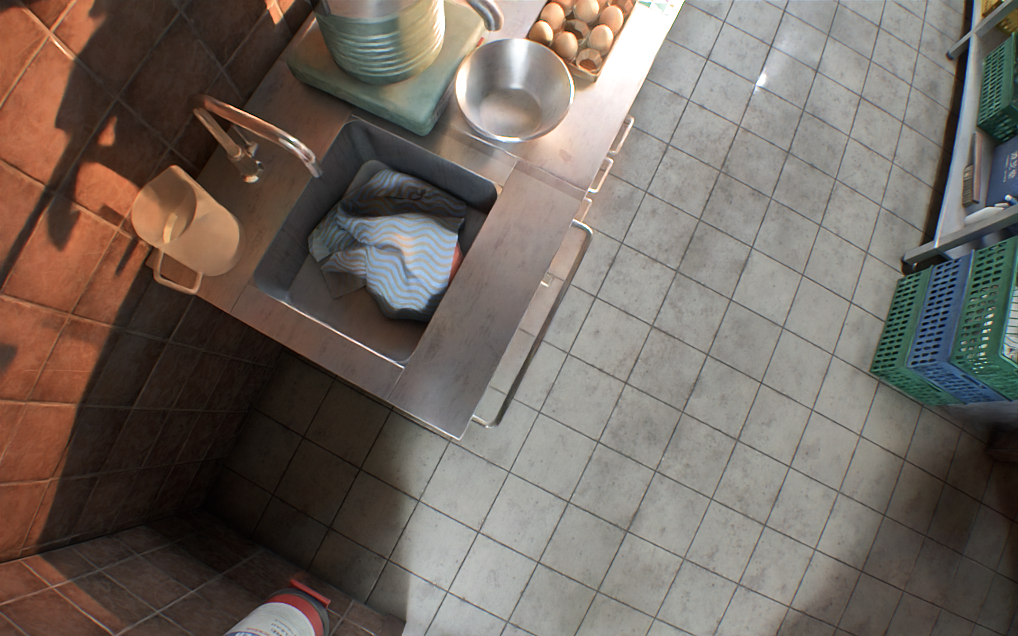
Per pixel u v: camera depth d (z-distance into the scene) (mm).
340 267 1060
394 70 868
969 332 1349
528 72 955
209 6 766
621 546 1649
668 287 1796
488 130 969
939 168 1909
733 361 1757
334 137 963
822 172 1886
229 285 912
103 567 1028
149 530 1301
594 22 1017
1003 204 1490
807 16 2010
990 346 1246
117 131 723
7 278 645
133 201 823
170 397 1199
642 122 1899
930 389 1619
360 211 1101
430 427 1701
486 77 953
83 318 828
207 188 942
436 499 1663
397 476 1672
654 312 1780
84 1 562
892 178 1893
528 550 1642
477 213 1117
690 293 1794
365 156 1107
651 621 1609
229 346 1368
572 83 898
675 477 1689
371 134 1012
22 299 685
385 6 704
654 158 1875
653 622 1608
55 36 552
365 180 1124
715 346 1765
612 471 1689
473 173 959
